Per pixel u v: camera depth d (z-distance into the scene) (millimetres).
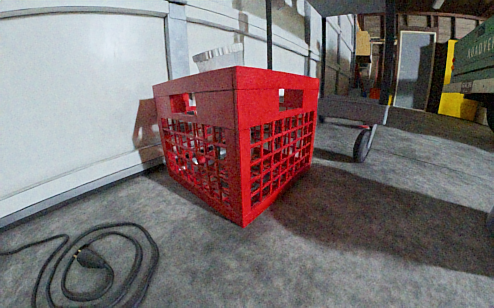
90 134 389
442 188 351
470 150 624
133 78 438
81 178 371
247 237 291
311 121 444
